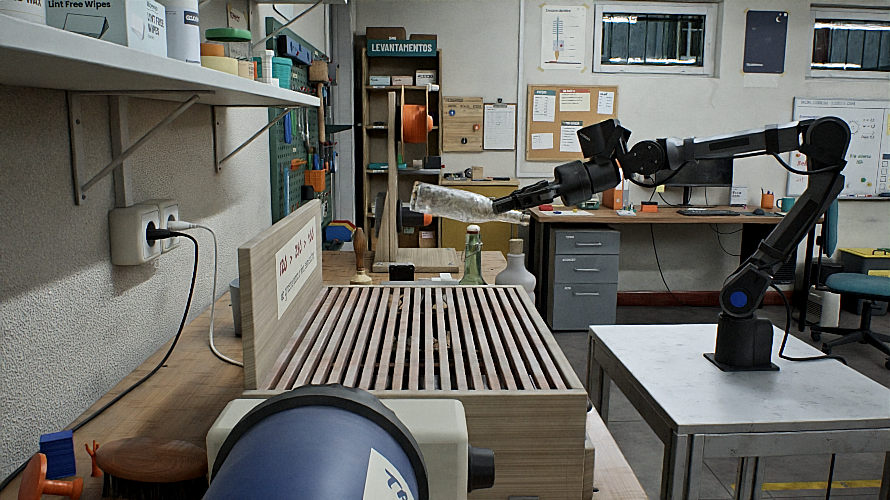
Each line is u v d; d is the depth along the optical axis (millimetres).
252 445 352
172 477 636
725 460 2567
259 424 382
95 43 493
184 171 1291
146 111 1109
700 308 4773
